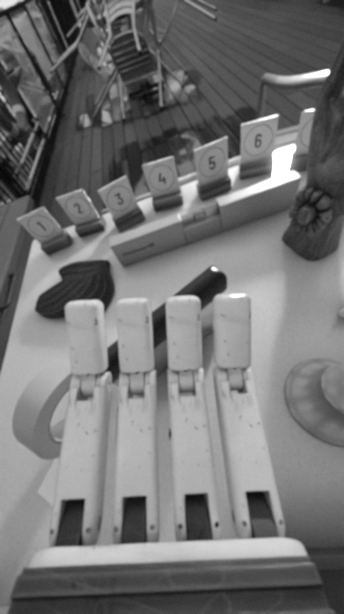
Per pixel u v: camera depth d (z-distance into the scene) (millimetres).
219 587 51
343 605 159
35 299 416
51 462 264
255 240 346
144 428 81
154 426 82
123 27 2908
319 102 205
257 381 248
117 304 86
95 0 3819
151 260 385
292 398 224
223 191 419
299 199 259
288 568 53
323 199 234
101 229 460
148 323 87
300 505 192
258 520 70
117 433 82
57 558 59
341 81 189
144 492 73
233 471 75
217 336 89
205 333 282
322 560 145
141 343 87
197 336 87
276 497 72
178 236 362
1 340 703
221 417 85
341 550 165
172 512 212
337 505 186
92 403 85
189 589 51
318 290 281
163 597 51
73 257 448
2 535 241
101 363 89
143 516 72
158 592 51
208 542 60
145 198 522
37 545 228
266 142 382
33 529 236
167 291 343
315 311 269
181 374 91
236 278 322
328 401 181
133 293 360
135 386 90
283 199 342
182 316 85
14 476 268
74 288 369
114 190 393
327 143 214
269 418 228
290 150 432
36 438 197
